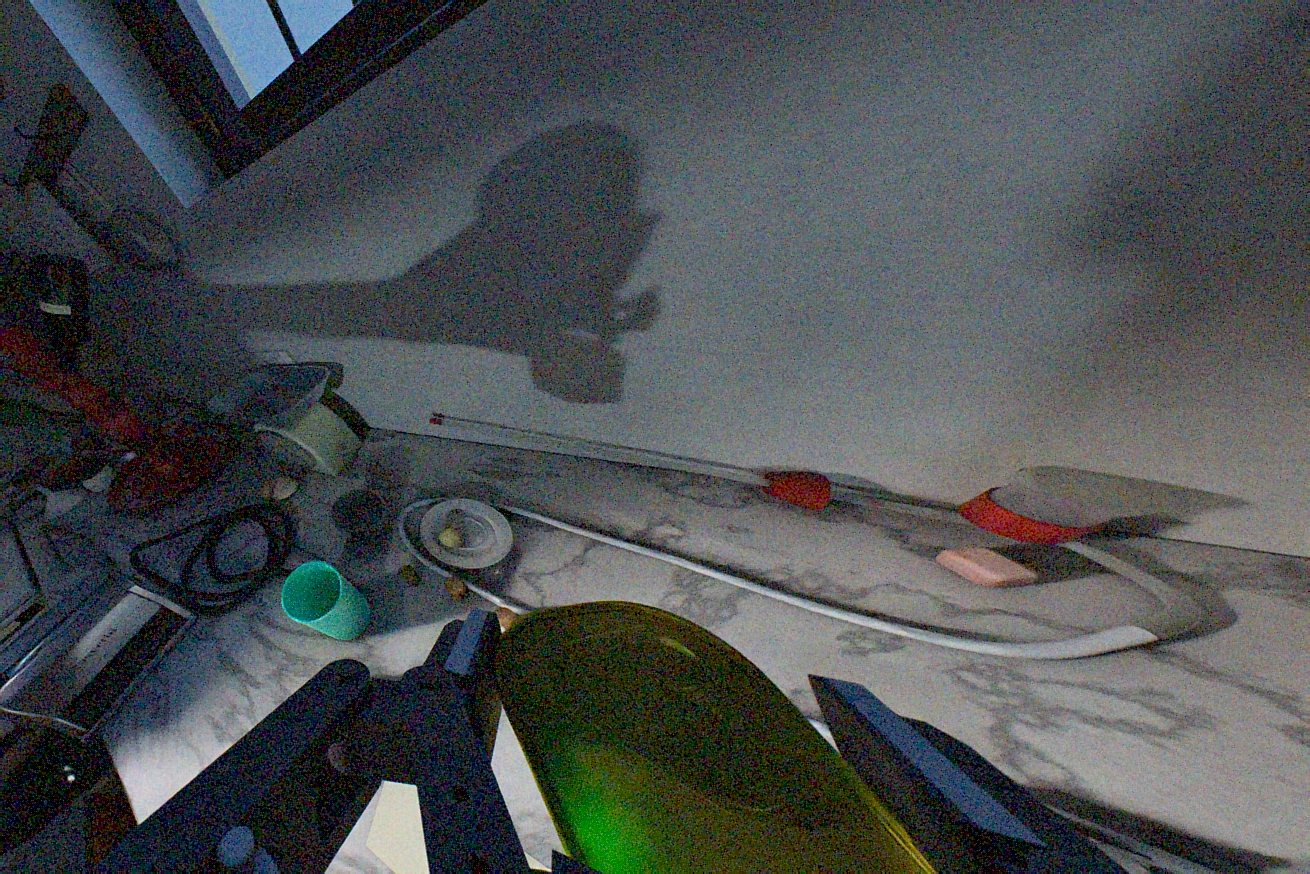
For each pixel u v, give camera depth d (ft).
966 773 0.187
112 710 1.401
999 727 0.737
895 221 0.714
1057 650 0.770
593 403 1.418
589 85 0.778
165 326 2.985
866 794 0.210
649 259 0.964
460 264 1.247
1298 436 0.672
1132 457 0.800
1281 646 0.705
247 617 1.578
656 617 0.299
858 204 0.720
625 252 0.979
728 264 0.891
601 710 0.274
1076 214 0.613
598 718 0.269
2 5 1.367
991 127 0.592
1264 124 0.495
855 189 0.708
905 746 0.193
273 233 1.574
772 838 0.213
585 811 0.244
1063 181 0.597
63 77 1.489
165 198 1.752
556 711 0.282
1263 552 0.812
